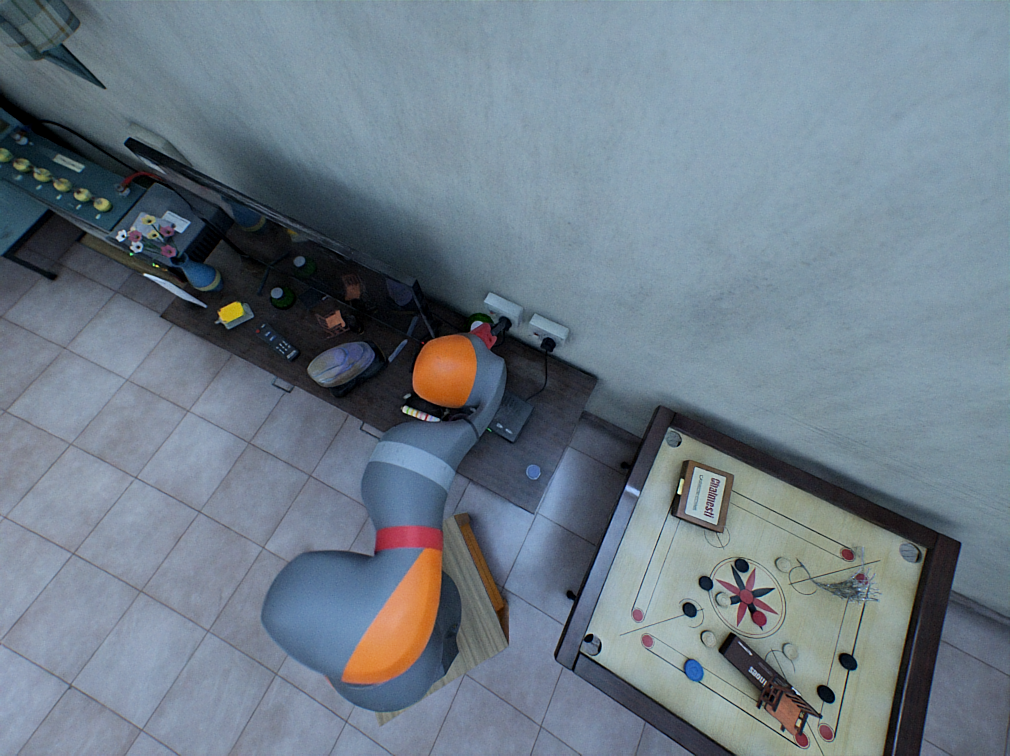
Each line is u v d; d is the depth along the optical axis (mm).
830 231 577
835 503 1174
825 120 473
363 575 590
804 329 757
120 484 1912
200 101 1097
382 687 867
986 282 557
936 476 995
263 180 1326
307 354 1449
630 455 1864
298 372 1434
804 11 411
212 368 2036
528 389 1391
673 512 1179
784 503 1193
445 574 1311
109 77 1243
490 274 1123
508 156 720
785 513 1186
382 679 569
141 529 1860
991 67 398
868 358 754
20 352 2082
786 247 626
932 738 1604
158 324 2101
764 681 1066
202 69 969
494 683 1665
